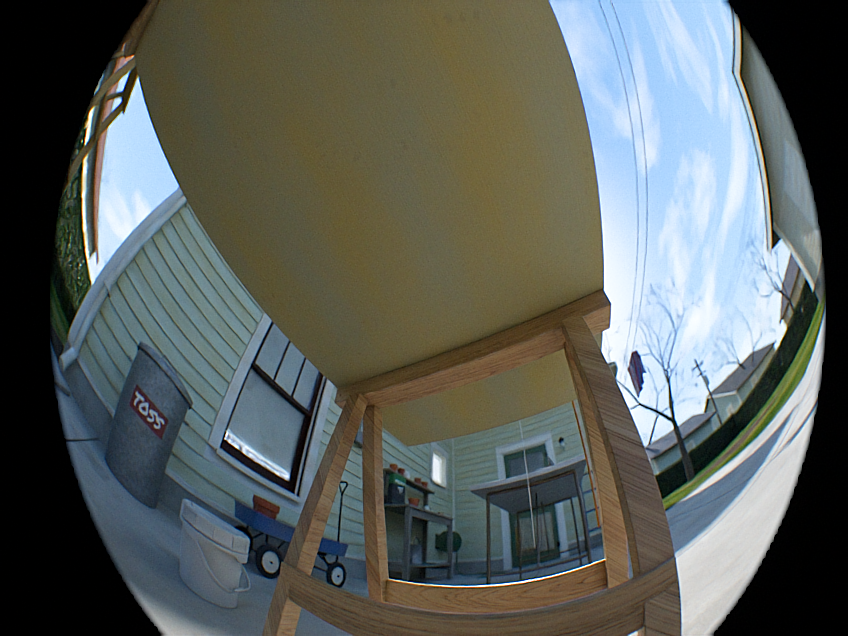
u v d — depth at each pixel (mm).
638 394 2043
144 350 584
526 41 221
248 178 327
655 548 111
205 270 1393
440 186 359
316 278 460
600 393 297
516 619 135
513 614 144
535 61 237
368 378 651
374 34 221
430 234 407
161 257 975
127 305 638
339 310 509
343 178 347
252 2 136
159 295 937
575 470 1242
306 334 557
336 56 235
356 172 343
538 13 191
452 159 333
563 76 243
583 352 368
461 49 238
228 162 301
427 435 859
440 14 207
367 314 514
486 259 433
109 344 436
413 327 533
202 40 135
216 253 1528
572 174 331
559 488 1576
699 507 814
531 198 363
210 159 288
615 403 271
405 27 218
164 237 1004
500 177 346
